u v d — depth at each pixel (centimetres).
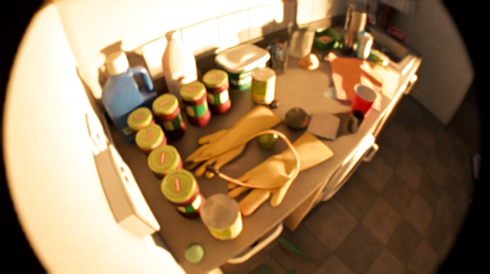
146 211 30.9
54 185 13.1
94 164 29.9
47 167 13.2
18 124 9.8
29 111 12.6
